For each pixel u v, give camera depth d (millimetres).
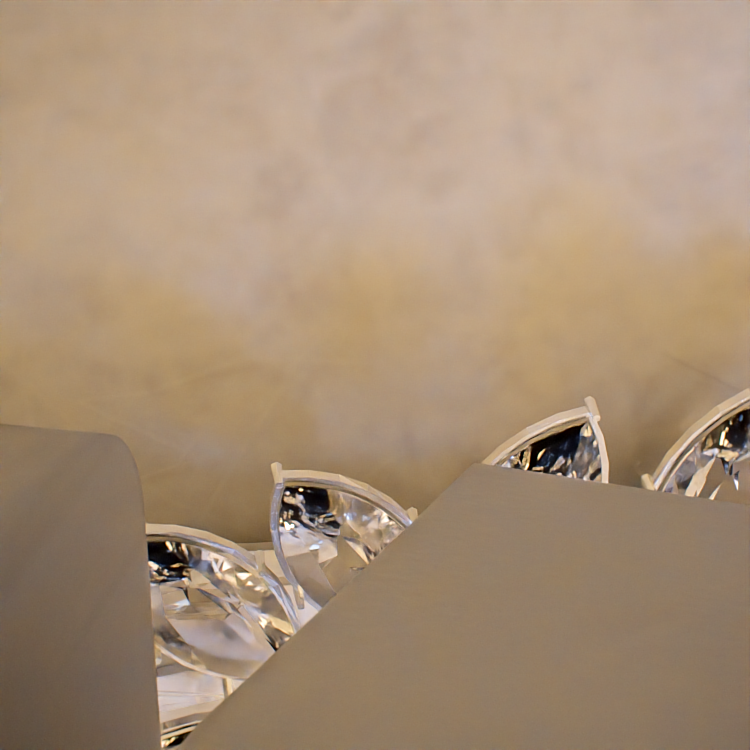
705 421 100
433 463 111
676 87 102
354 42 98
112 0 95
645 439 112
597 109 102
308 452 110
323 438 110
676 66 101
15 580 58
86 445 63
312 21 97
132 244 102
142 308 104
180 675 107
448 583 52
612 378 110
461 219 104
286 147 100
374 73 99
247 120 99
